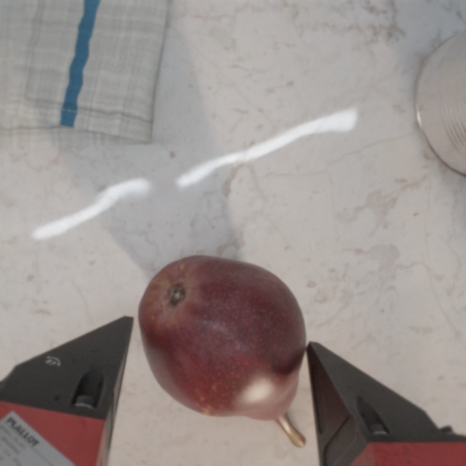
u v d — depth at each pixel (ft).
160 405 0.690
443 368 0.687
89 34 0.608
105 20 0.603
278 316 0.487
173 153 0.641
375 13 0.616
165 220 0.653
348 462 0.388
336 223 0.655
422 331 0.678
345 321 0.674
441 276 0.667
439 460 0.353
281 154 0.642
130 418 0.694
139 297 0.667
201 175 0.645
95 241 0.656
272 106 0.633
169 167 0.643
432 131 0.600
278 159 0.643
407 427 0.397
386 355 0.682
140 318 0.504
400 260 0.663
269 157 0.643
